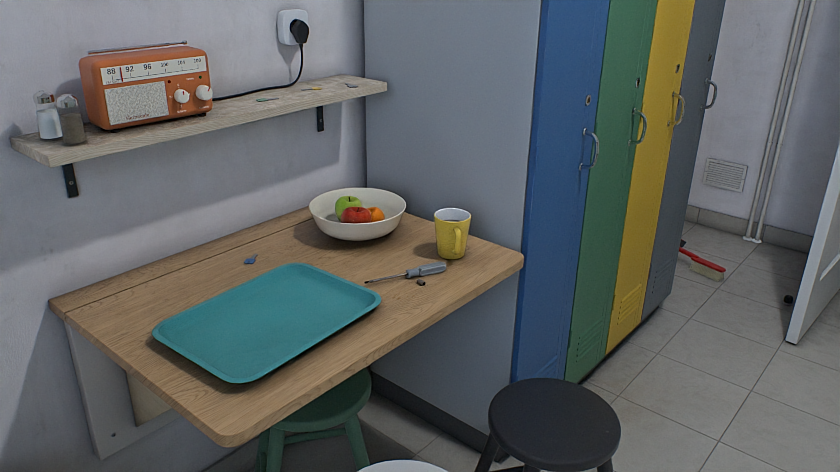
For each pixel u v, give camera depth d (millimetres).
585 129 1728
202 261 1528
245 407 1065
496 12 1526
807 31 3016
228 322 1288
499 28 1534
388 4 1729
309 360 1184
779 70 3169
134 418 1566
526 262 1688
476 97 1633
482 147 1667
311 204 1663
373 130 1903
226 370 1148
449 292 1414
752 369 2422
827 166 3157
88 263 1409
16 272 1303
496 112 1608
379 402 2225
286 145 1732
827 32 2999
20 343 1346
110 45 1322
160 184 1488
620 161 1973
